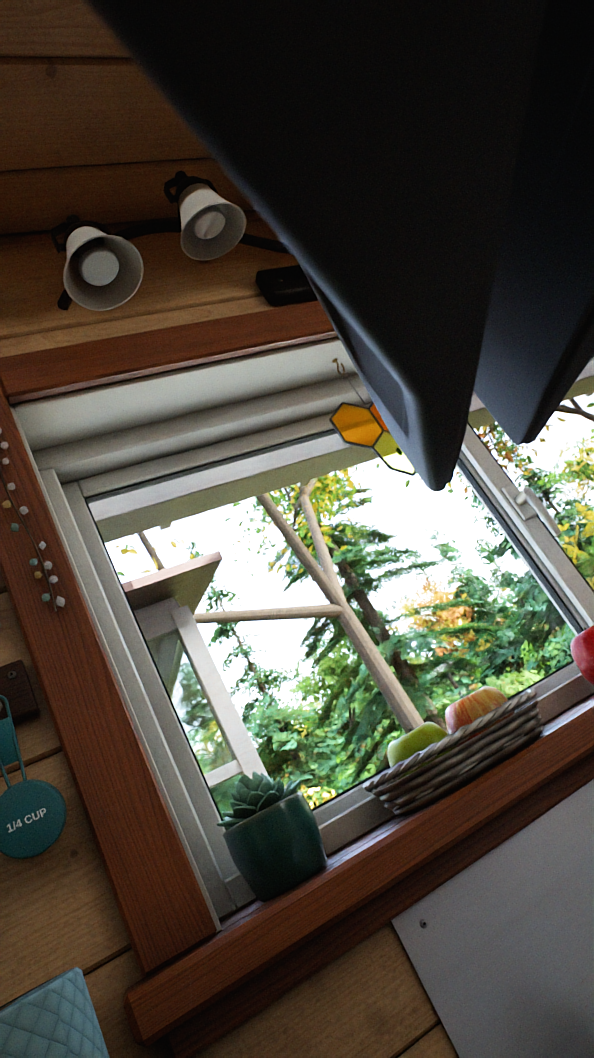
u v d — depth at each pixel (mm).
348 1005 502
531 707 643
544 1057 510
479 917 554
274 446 957
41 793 489
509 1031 514
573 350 70
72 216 727
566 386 77
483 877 573
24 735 552
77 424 799
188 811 628
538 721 648
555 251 64
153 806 530
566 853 601
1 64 701
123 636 748
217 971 453
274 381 922
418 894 542
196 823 624
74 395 757
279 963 494
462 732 599
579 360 72
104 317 835
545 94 56
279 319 882
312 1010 495
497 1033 511
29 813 482
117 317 842
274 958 467
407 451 86
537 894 575
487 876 574
